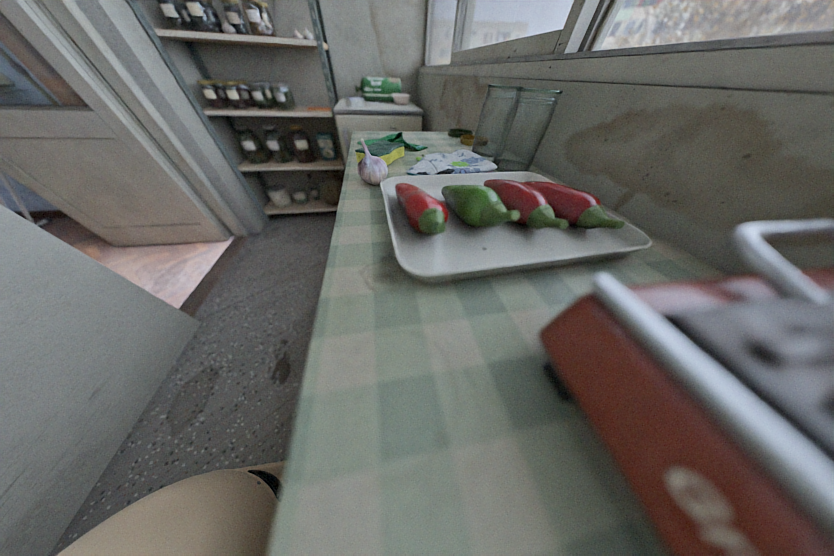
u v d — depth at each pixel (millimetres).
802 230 98
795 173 176
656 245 243
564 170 390
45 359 583
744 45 197
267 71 1294
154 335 856
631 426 77
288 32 1192
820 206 167
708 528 59
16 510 517
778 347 59
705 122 220
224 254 1443
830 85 162
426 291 179
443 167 369
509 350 143
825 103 161
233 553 252
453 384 126
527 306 171
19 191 1540
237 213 1510
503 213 197
